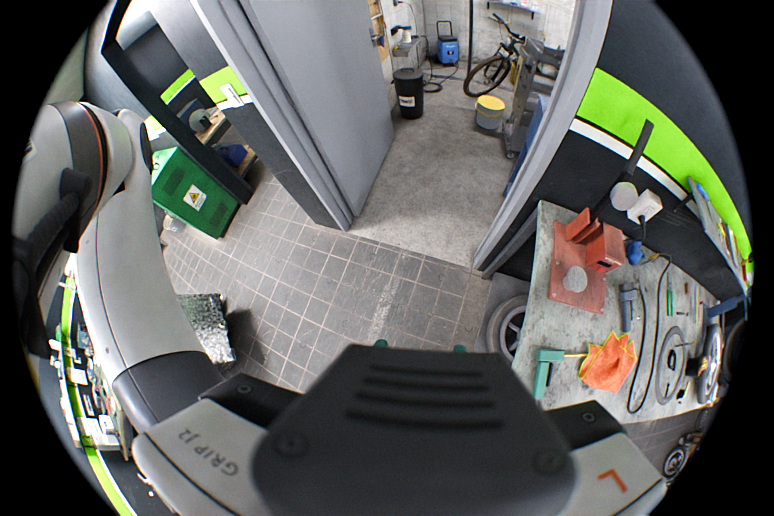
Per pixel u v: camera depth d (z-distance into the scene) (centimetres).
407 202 168.1
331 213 142.5
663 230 34.6
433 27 207.2
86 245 5.6
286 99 74.3
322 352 138.4
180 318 10.9
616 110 23.0
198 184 147.3
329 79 87.3
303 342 142.8
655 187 28.1
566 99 30.3
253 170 219.9
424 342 130.8
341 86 98.1
